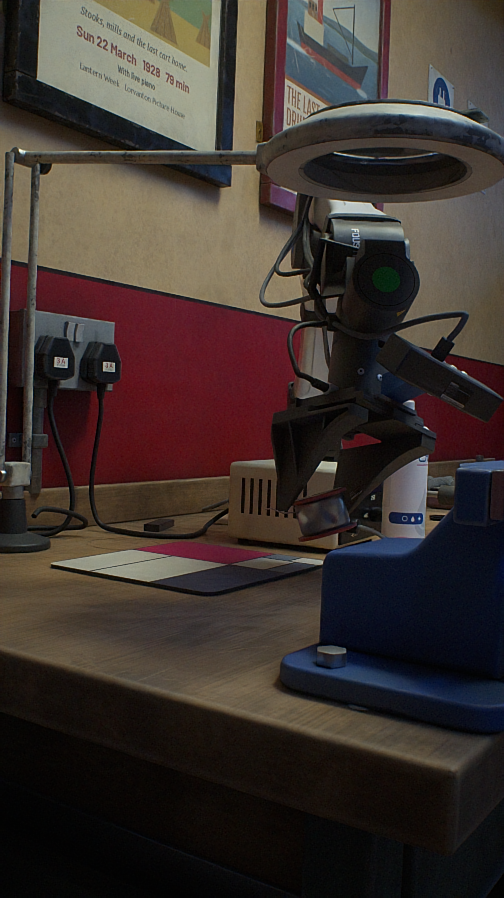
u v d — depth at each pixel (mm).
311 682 457
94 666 497
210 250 1286
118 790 586
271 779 418
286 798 413
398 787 381
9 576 747
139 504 1152
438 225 2011
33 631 568
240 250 1351
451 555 461
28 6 947
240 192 1342
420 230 1926
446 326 2083
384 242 732
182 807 556
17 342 961
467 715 411
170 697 453
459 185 690
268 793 419
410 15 1830
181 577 755
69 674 492
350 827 428
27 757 636
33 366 908
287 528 956
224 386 1334
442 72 1989
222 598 693
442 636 464
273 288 1435
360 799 392
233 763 430
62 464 1060
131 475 1166
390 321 735
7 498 887
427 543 469
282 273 918
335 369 779
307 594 721
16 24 938
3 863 582
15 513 886
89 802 602
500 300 2412
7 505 884
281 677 474
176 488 1216
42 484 1034
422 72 1895
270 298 1429
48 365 955
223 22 1252
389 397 751
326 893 436
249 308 1380
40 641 545
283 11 1377
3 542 866
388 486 926
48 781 624
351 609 494
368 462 801
